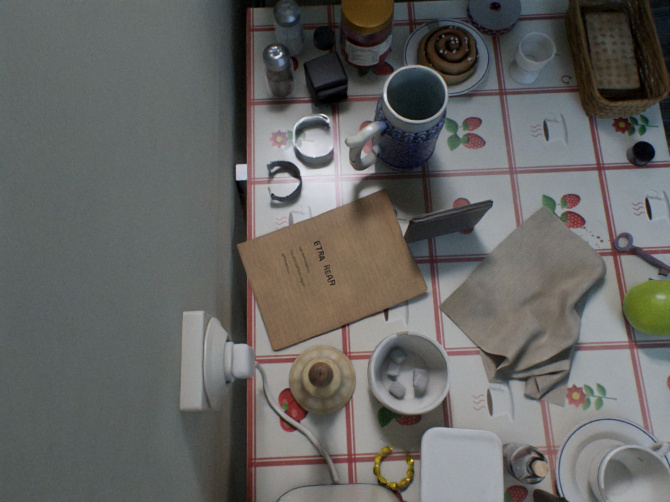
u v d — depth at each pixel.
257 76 0.799
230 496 0.660
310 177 0.759
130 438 0.348
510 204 0.747
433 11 0.826
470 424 0.675
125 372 0.344
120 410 0.334
